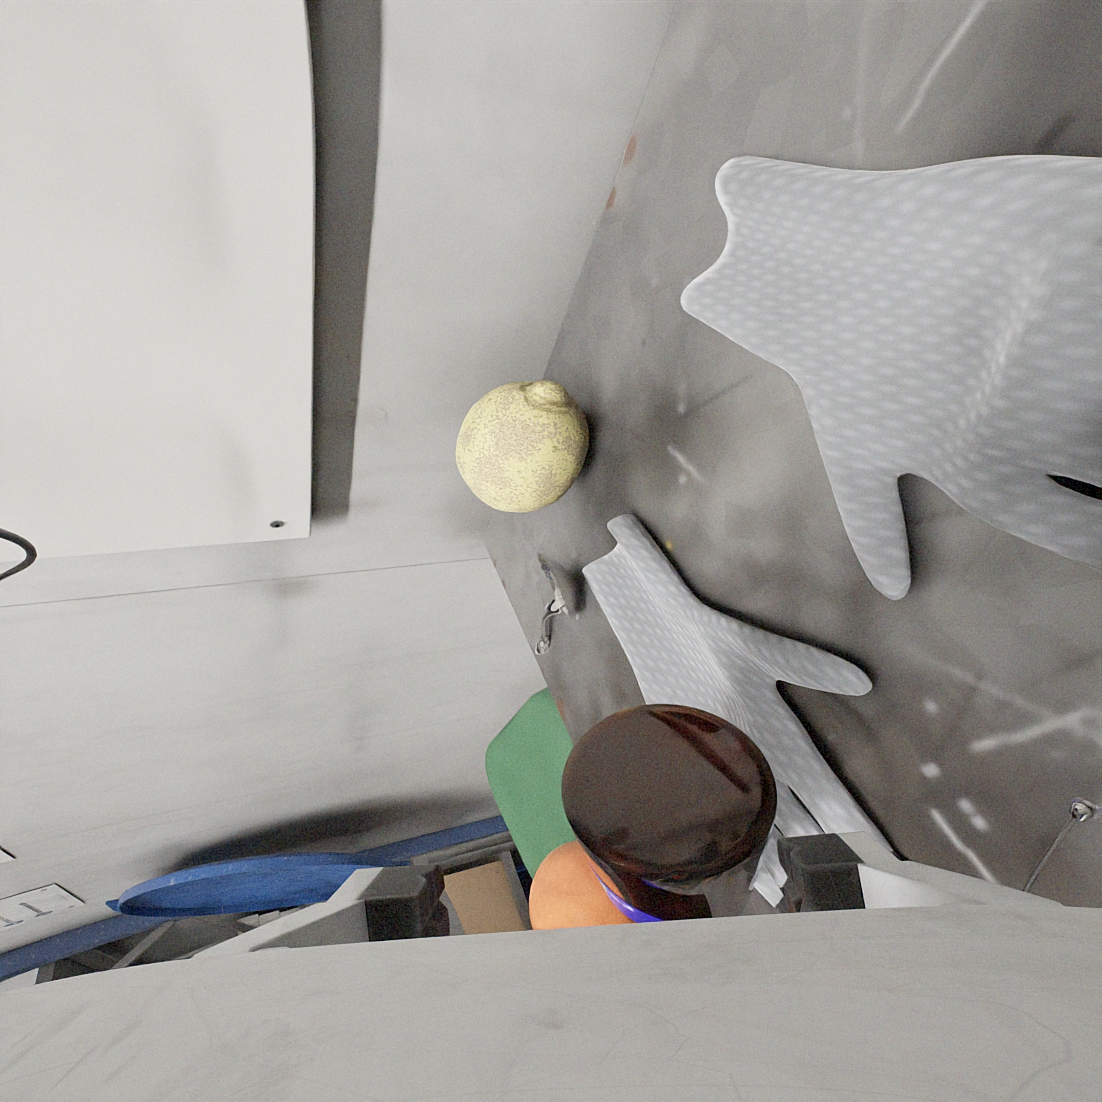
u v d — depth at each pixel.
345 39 0.282
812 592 0.277
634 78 0.323
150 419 0.384
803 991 0.065
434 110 0.309
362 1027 0.067
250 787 1.018
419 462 0.505
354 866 1.304
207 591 0.568
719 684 0.330
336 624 0.676
